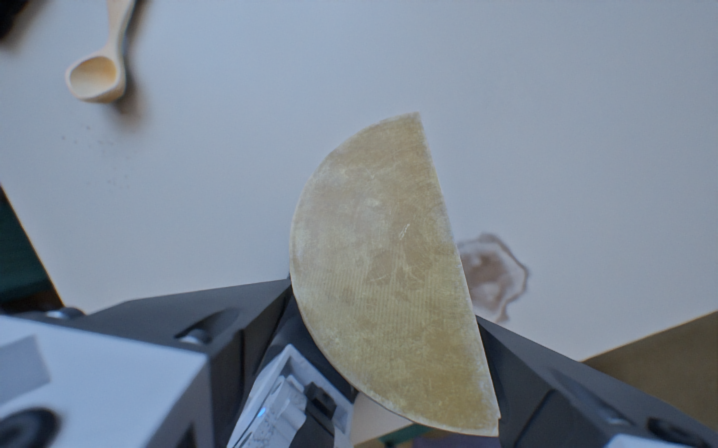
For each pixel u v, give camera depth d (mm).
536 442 66
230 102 287
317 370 224
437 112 271
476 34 262
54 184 312
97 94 264
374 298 98
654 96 254
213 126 291
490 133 269
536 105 263
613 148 261
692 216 260
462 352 88
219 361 53
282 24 276
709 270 263
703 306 266
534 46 259
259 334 77
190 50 286
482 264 280
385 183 118
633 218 265
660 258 266
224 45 283
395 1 266
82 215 312
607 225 267
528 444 68
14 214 939
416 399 85
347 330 95
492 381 88
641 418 57
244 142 290
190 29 284
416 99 272
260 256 299
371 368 89
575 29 255
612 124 259
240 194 295
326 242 109
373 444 1101
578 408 56
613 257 269
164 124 295
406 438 608
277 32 277
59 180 311
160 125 296
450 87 268
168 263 308
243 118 288
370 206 114
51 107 304
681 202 260
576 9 254
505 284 279
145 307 65
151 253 309
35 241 320
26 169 313
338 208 116
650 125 257
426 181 117
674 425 53
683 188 259
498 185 272
